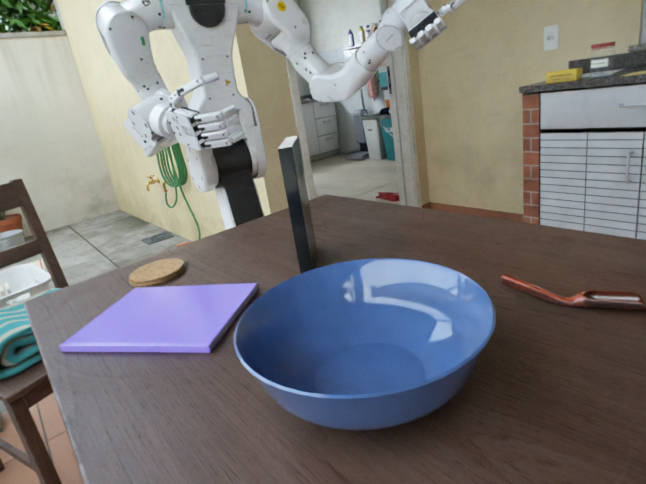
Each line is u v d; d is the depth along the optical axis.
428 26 0.882
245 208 1.370
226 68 1.253
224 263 0.809
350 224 0.914
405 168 3.162
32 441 1.098
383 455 0.343
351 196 4.148
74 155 4.868
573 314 0.484
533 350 0.436
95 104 4.630
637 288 0.514
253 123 1.352
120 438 0.408
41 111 4.607
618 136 1.752
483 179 2.886
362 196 4.085
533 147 2.033
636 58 2.026
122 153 4.397
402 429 0.366
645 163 1.710
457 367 0.307
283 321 0.476
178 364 0.511
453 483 0.311
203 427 0.405
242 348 0.387
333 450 0.356
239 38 2.127
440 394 0.318
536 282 0.564
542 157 2.015
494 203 2.878
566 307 0.499
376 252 0.746
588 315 0.478
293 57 1.342
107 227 4.514
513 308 0.515
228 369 0.487
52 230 4.801
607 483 0.294
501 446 0.334
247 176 1.375
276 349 0.449
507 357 0.432
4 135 4.438
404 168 3.170
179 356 0.528
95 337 0.586
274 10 1.249
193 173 1.373
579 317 0.477
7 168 4.497
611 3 2.055
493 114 2.687
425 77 2.982
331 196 1.167
